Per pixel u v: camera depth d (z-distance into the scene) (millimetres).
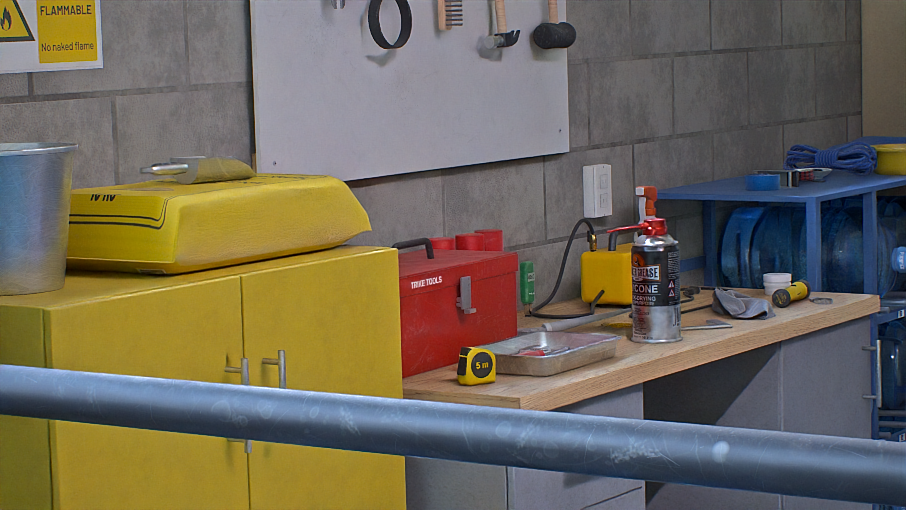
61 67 3932
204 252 3694
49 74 3911
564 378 4197
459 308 4408
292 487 3817
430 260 4478
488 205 5032
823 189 5507
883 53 6549
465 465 4095
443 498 4129
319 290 3858
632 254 4610
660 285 4582
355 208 4014
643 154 5581
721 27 5886
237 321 3685
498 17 4908
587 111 5363
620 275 5103
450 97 4843
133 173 4093
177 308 3565
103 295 3465
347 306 3923
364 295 3962
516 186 5121
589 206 5350
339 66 4525
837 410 5123
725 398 4959
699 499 5021
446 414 1260
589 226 5142
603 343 4358
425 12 4758
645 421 1200
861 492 1122
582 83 5338
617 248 5199
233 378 3682
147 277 3687
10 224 3472
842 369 5137
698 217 5823
